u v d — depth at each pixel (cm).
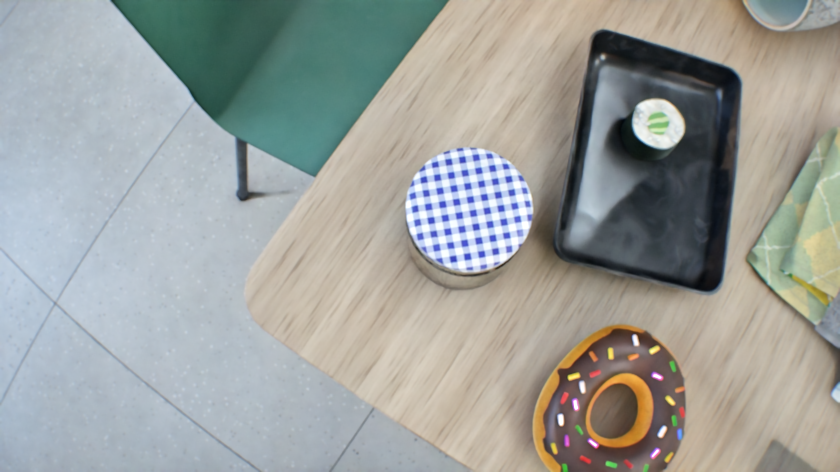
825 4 41.6
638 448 38.2
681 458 41.5
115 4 55.2
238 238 120.0
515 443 41.8
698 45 47.9
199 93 71.8
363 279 43.9
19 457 110.2
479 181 36.4
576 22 48.1
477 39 47.6
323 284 43.8
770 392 42.4
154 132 124.3
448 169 36.5
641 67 46.8
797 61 47.9
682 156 45.7
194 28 67.9
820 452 41.4
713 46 47.9
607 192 45.0
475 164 36.6
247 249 119.6
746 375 42.7
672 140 43.1
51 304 116.9
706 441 41.7
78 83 126.7
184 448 111.8
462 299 43.7
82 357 114.9
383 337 43.2
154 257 119.1
